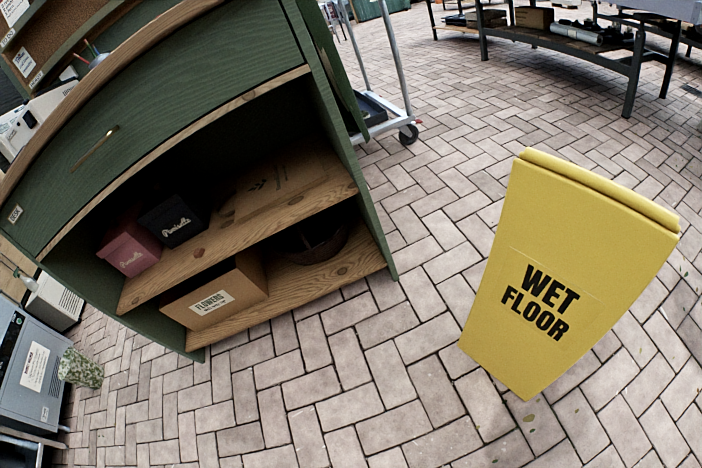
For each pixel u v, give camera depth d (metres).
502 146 1.261
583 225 0.306
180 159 0.836
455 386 0.673
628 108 1.039
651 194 0.769
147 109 0.366
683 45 1.604
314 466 0.622
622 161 0.931
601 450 0.394
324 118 0.615
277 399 0.795
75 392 1.036
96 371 1.021
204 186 0.938
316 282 0.918
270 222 0.665
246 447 0.701
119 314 0.656
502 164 1.173
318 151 0.829
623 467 0.331
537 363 0.486
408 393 0.700
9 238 0.351
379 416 0.680
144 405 0.888
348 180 0.675
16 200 0.321
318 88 0.453
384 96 2.101
